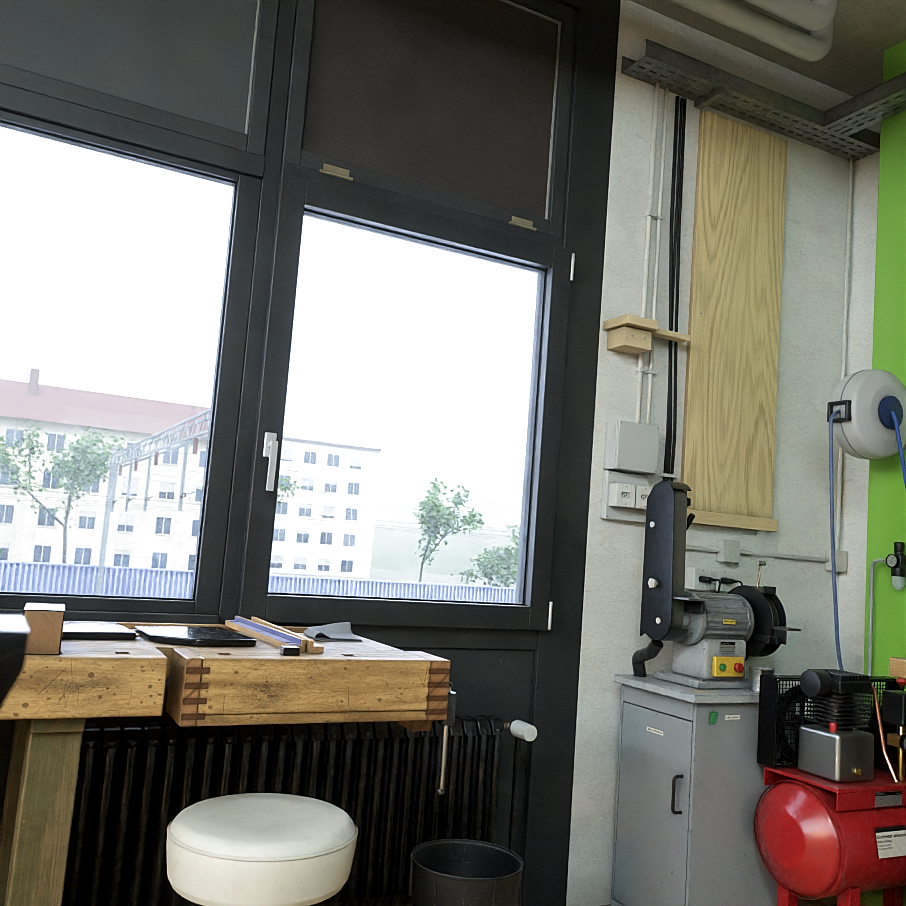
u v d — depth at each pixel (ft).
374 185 8.746
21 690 5.032
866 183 11.741
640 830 8.876
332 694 5.866
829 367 11.539
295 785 7.558
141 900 7.449
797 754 8.605
